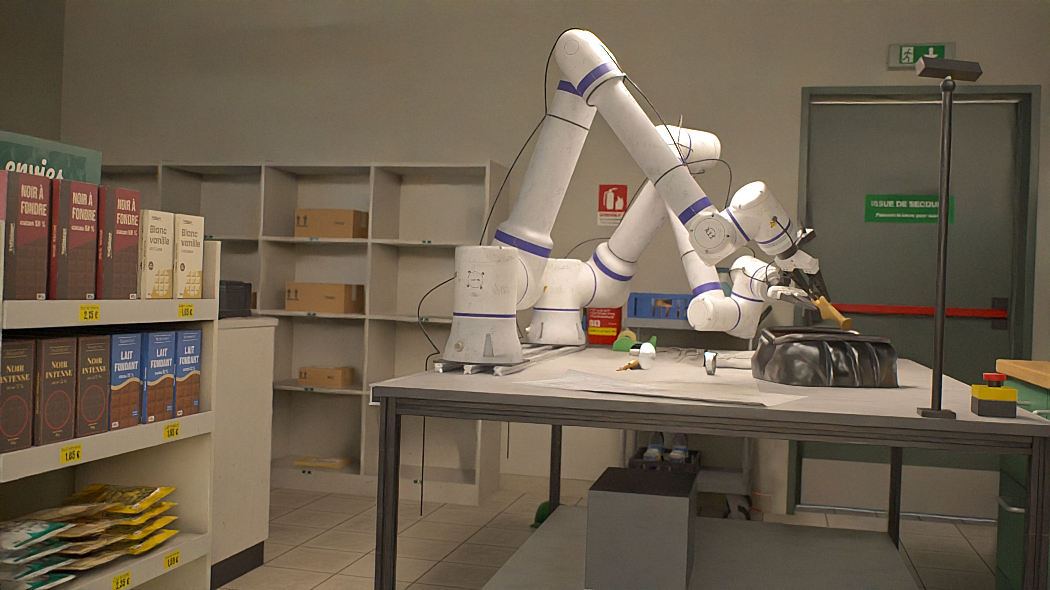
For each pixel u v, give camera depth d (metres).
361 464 5.044
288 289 5.218
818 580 2.988
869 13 4.845
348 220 5.125
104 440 1.655
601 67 2.459
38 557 1.545
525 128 5.256
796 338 2.425
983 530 4.715
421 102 5.395
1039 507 1.810
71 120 5.922
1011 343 4.845
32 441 1.547
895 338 5.002
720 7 5.016
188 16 5.735
